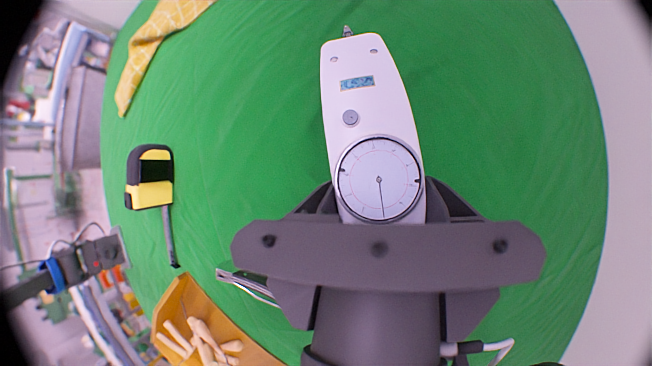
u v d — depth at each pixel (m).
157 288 0.250
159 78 0.182
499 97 0.121
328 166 0.156
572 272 0.119
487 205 0.137
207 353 0.164
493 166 0.131
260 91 0.157
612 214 0.088
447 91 0.130
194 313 0.222
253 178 0.170
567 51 0.085
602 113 0.081
